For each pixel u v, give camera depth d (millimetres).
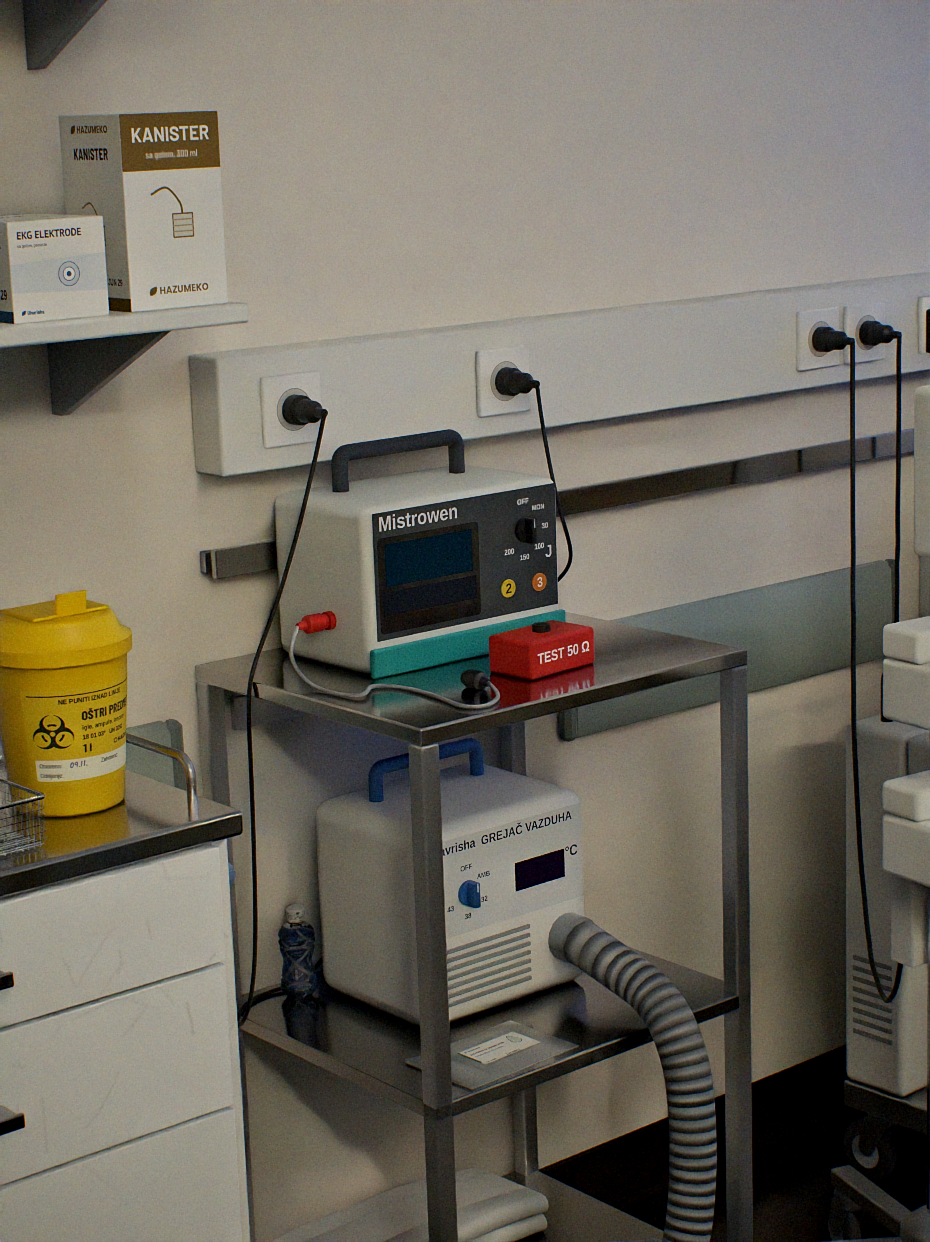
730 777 2882
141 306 2470
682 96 3266
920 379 3669
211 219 2509
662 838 3448
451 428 3010
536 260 3140
